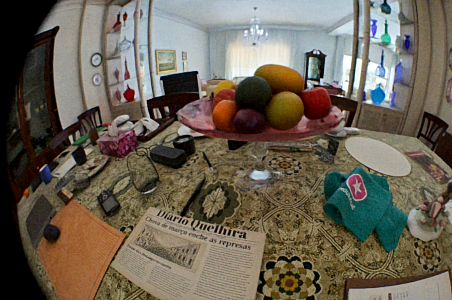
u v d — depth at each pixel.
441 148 1.058
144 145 0.630
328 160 0.543
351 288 0.185
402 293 0.141
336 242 0.282
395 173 0.474
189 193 0.396
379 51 5.219
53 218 0.170
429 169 0.487
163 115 1.089
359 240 0.278
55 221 0.166
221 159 0.543
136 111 1.951
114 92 1.846
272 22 4.795
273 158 0.554
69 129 0.715
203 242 0.268
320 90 0.310
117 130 0.525
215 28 5.193
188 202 0.354
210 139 0.678
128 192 0.370
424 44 1.063
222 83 0.407
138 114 1.978
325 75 6.283
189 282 0.195
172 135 0.720
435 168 0.493
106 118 1.857
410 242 0.242
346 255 0.253
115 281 0.152
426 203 0.283
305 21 4.317
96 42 1.093
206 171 0.481
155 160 0.502
